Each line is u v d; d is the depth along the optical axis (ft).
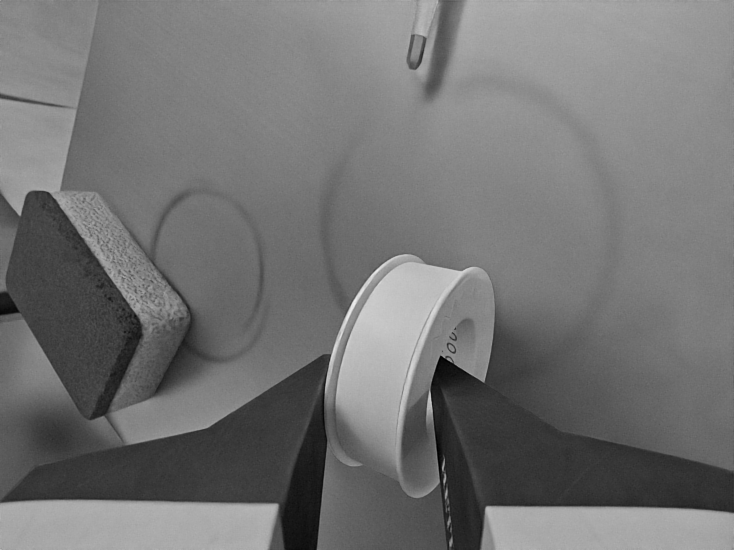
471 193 0.434
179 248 0.678
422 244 0.468
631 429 0.388
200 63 0.605
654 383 0.374
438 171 0.449
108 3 0.693
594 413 0.402
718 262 0.342
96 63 0.730
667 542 0.167
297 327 0.575
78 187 0.807
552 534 0.170
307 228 0.546
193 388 0.705
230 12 0.566
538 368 0.423
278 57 0.535
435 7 0.411
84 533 0.174
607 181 0.374
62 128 1.673
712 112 0.333
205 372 0.684
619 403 0.390
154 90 0.662
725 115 0.329
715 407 0.354
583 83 0.373
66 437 0.788
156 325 0.631
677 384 0.366
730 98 0.327
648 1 0.344
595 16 0.363
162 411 0.757
